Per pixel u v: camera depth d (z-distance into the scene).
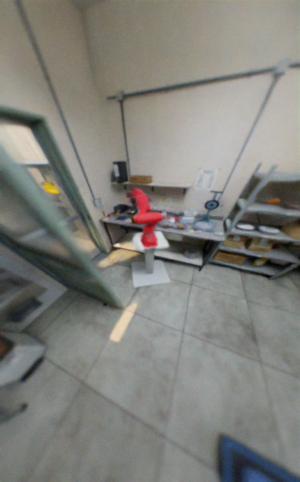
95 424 0.806
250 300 1.499
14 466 0.698
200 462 0.703
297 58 0.787
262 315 1.355
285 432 0.777
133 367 1.025
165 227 1.525
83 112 1.151
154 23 0.859
